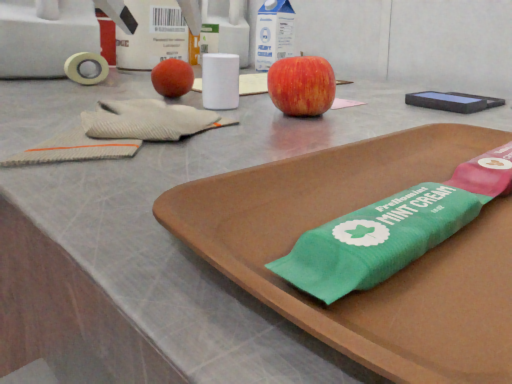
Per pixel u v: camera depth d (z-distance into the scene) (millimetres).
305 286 139
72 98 450
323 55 1036
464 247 202
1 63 533
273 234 190
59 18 587
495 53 820
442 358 121
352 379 111
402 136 371
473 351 126
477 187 268
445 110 615
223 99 476
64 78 598
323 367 114
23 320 212
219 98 472
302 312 114
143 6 703
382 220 184
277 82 458
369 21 958
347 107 579
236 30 939
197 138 346
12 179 214
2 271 230
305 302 138
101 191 209
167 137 318
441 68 878
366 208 196
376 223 180
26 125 322
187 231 149
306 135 405
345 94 696
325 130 434
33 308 201
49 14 569
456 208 212
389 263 159
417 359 118
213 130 381
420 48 898
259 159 314
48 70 572
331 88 496
